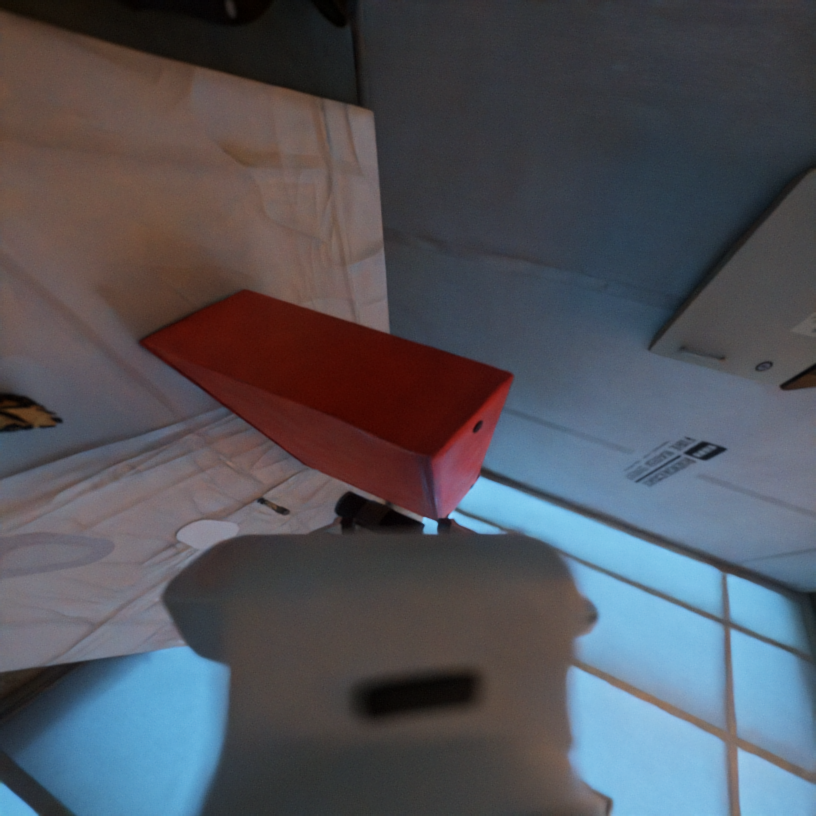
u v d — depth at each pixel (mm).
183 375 221
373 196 257
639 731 995
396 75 611
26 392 166
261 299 212
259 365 179
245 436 305
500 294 886
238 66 158
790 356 606
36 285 147
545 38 504
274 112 178
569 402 1104
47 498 203
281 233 220
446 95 605
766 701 1108
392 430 157
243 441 307
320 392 169
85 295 162
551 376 1046
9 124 119
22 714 839
